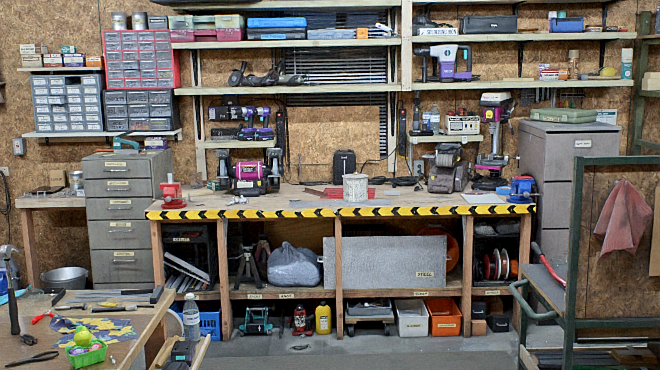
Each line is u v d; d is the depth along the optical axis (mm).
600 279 2200
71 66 4334
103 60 4384
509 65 4488
